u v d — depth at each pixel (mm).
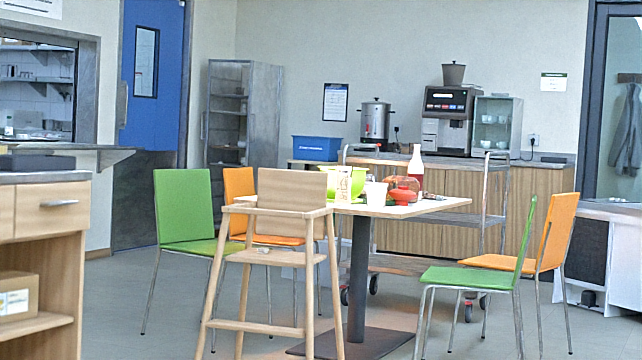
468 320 5166
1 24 5721
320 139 7778
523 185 6834
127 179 7177
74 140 6725
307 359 3332
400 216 3777
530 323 5291
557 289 6007
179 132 7822
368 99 7967
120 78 6896
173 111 7711
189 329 4667
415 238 7193
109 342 4310
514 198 6865
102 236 6852
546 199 6769
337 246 5479
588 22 7189
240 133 8493
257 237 4923
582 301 5834
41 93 9316
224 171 4885
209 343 4397
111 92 6819
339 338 3753
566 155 7281
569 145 7291
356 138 8027
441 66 7691
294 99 8255
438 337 4797
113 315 4897
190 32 7749
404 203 4158
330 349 4336
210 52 8089
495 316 5441
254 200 4052
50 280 2993
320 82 8145
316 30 8142
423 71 7756
